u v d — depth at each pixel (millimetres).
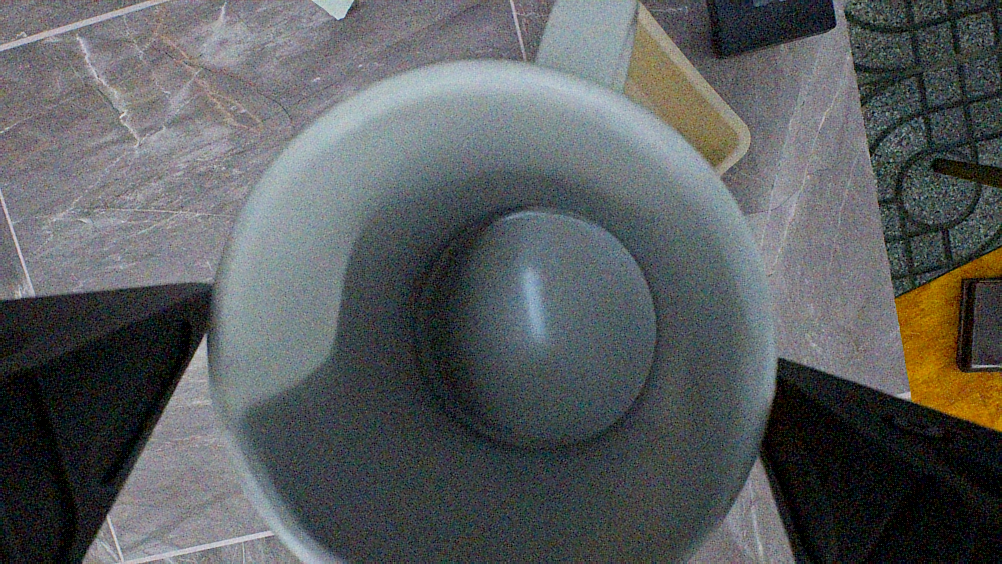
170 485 404
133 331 86
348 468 122
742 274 92
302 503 107
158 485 404
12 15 370
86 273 389
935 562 68
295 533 103
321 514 108
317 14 361
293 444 114
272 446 109
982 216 1090
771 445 104
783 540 387
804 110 354
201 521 406
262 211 105
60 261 388
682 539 93
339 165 110
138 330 87
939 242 1100
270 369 114
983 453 77
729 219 92
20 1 369
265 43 365
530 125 108
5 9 370
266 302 113
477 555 112
